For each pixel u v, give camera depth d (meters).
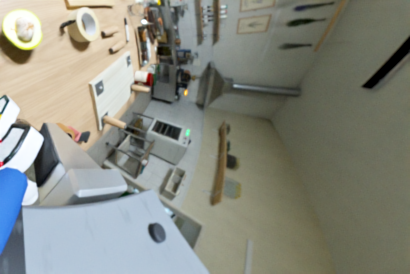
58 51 0.408
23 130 0.070
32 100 0.410
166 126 1.598
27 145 0.065
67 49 0.419
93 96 0.492
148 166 1.615
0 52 0.348
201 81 1.339
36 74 0.397
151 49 0.719
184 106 1.875
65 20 0.395
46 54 0.396
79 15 0.353
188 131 1.090
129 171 1.736
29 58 0.380
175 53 1.619
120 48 0.489
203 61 1.159
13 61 0.365
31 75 0.392
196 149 1.021
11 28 0.295
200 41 1.078
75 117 0.491
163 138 1.419
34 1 0.347
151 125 1.784
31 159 0.065
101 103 0.511
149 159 1.655
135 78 0.618
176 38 1.660
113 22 0.486
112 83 0.518
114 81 0.522
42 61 0.396
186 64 1.637
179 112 1.897
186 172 0.938
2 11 0.325
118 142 2.374
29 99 0.406
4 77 0.366
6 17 0.286
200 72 1.312
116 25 0.497
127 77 0.566
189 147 1.173
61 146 0.061
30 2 0.344
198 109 1.462
